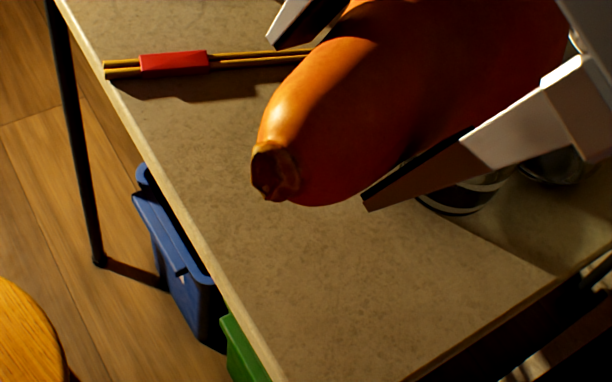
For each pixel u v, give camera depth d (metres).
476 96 0.174
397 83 0.157
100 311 1.138
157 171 0.448
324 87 0.151
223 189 0.445
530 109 0.130
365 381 0.386
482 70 0.172
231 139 0.469
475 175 0.145
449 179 0.150
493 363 1.196
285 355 0.387
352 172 0.151
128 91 0.479
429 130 0.168
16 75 1.396
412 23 0.164
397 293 0.421
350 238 0.439
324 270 0.422
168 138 0.461
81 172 0.945
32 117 1.342
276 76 0.509
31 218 1.216
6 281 0.683
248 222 0.434
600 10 0.102
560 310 1.279
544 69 0.187
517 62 0.178
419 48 0.162
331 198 0.154
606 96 0.116
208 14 0.536
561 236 0.466
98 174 1.291
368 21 0.166
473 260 0.444
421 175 0.156
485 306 0.425
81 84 1.409
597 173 0.505
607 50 0.103
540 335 1.242
